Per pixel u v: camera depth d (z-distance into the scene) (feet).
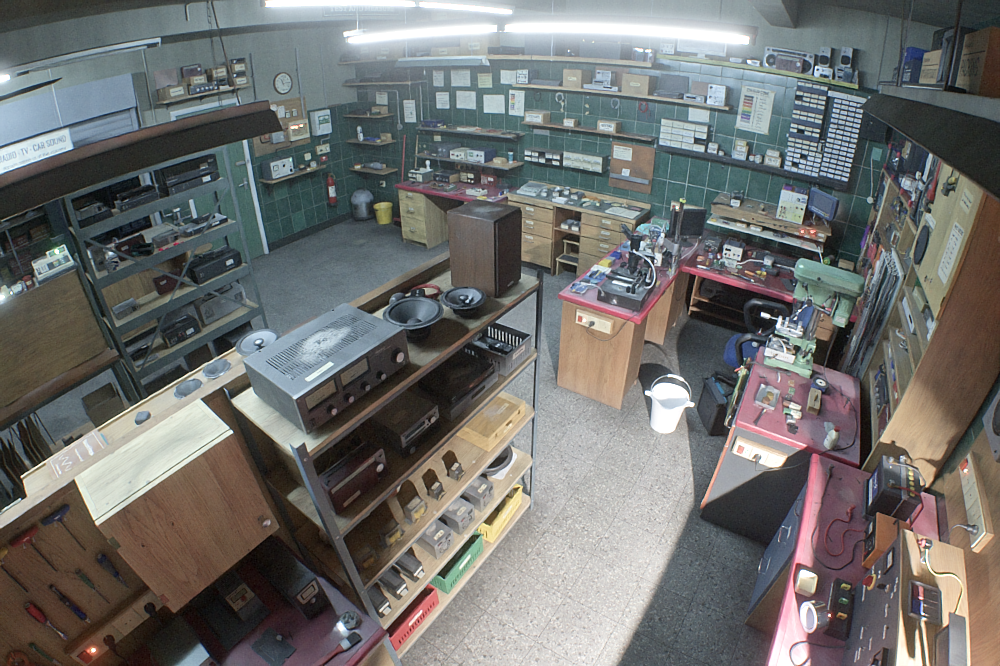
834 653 3.879
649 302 10.721
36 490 3.089
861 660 3.382
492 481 7.806
